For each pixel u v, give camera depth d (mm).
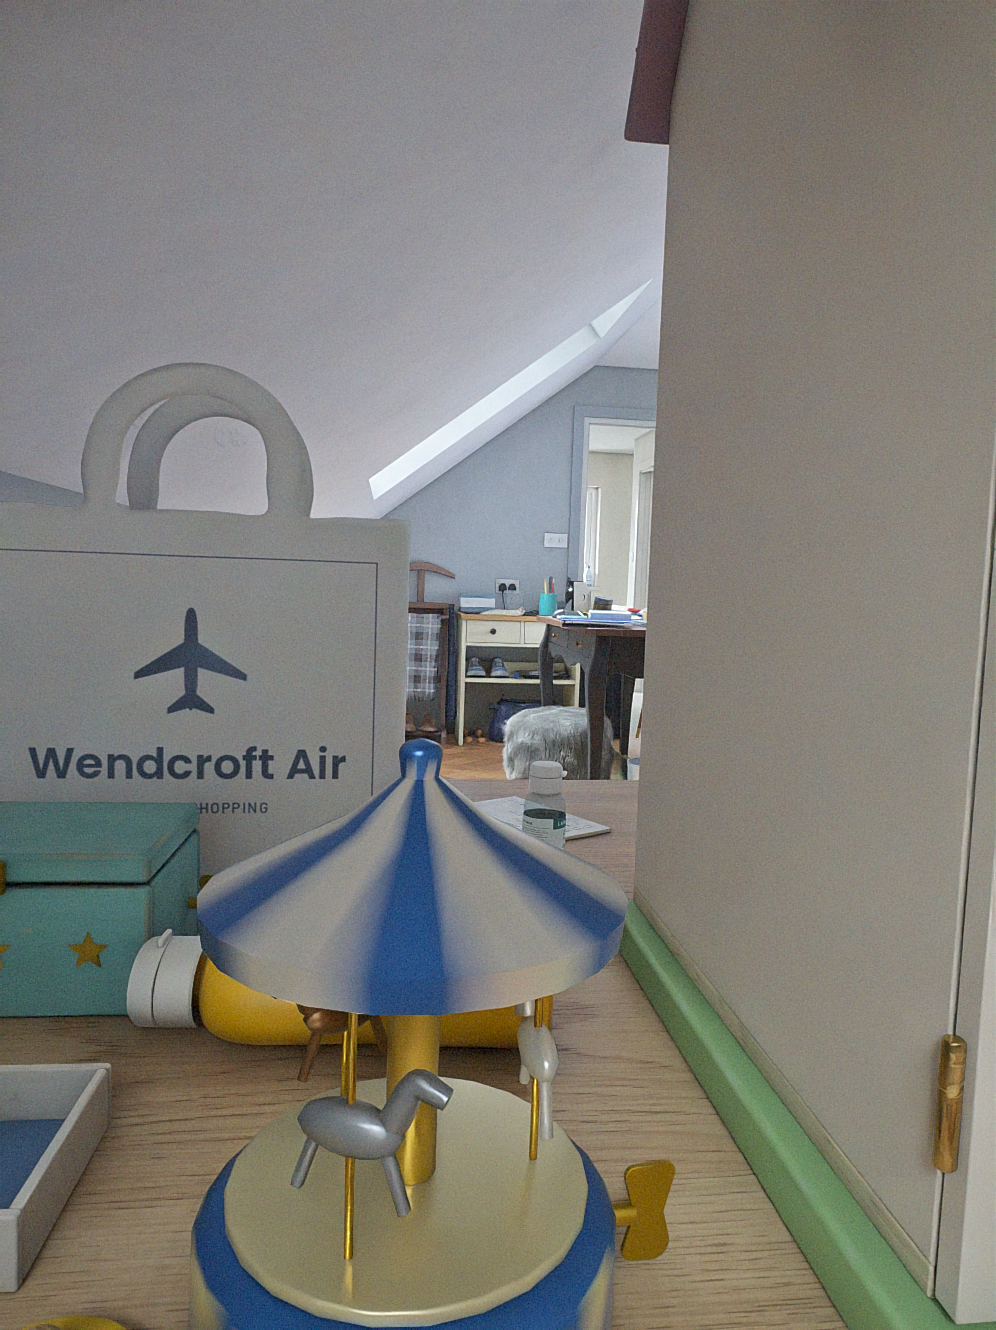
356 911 199
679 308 441
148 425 623
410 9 702
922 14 239
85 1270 251
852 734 267
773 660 323
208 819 550
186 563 534
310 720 554
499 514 5702
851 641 269
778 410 324
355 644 554
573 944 202
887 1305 222
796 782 303
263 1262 210
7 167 569
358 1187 237
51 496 1155
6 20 468
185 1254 258
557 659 5832
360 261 1148
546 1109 236
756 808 335
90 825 430
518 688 5816
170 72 587
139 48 549
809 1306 247
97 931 388
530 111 1060
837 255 283
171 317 931
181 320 954
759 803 332
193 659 540
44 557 524
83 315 806
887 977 245
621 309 3862
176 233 781
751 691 342
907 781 238
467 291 1671
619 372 5718
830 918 277
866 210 266
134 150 637
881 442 255
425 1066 236
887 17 257
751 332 350
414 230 1174
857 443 268
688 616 417
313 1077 352
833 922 275
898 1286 228
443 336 1896
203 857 551
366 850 215
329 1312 199
